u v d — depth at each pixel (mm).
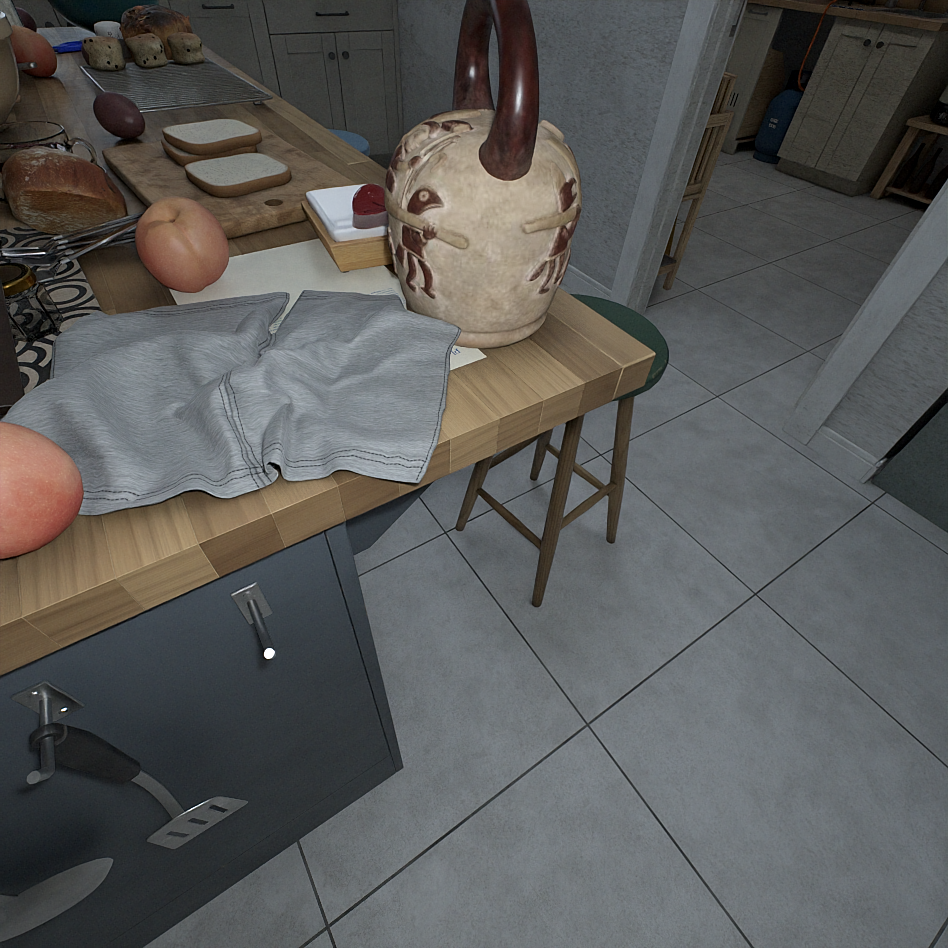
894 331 1413
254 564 378
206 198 616
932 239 1259
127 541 306
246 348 411
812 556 1428
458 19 2374
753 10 3461
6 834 424
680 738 1091
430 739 1067
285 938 852
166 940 844
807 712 1139
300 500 333
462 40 382
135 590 303
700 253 2739
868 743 1101
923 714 1148
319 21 2576
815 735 1107
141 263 537
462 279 394
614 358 458
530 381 430
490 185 351
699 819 993
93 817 483
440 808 986
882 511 1553
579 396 441
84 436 329
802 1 3267
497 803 996
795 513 1532
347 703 649
